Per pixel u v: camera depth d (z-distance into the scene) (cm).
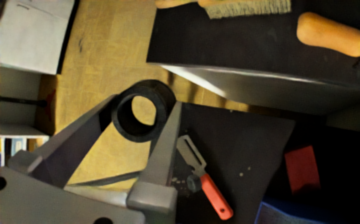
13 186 6.0
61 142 10.0
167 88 16.8
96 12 193.7
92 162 179.6
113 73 173.6
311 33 29.8
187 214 43.7
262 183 37.1
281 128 36.3
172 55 48.0
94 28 192.1
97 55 185.6
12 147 169.4
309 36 30.4
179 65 48.4
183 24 47.2
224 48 42.3
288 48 36.2
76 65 200.6
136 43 164.2
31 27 165.9
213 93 132.1
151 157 9.7
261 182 37.2
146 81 16.1
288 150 33.4
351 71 30.3
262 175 37.3
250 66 39.7
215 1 37.1
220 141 41.6
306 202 32.8
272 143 36.9
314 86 39.6
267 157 37.1
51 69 196.4
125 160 161.5
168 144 10.7
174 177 45.8
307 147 29.5
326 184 31.4
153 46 50.7
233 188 39.7
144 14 162.9
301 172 29.6
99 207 5.9
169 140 11.0
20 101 187.4
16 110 215.3
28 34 165.1
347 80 30.7
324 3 32.6
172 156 10.6
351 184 29.0
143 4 164.3
